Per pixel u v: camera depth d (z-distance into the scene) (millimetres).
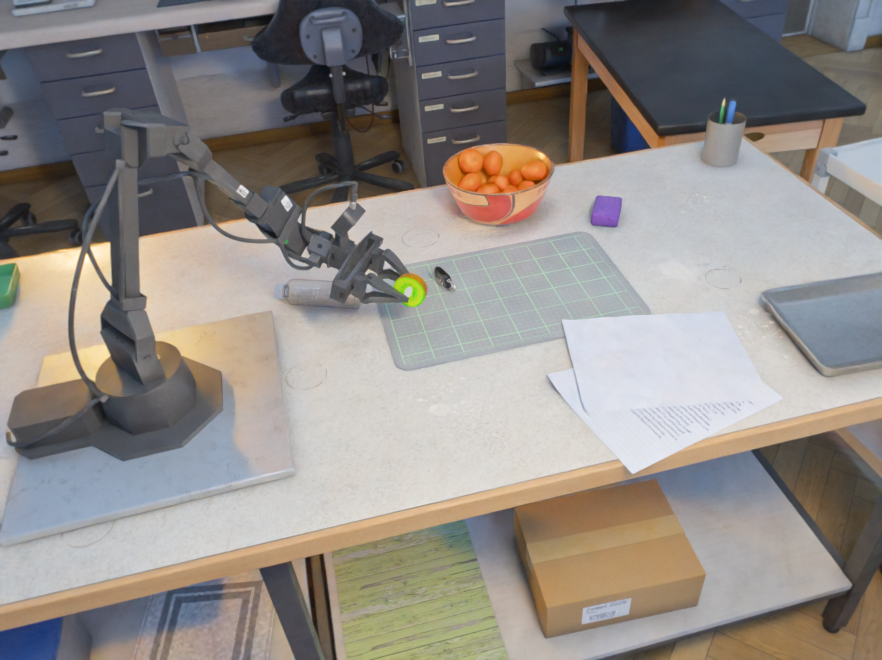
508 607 1558
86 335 1309
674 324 1225
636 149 3519
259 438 1065
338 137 3211
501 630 1519
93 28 2565
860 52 4447
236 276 1425
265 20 2909
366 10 2602
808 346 1123
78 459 1056
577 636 1499
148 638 1550
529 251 1423
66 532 976
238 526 966
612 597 1444
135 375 1049
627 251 1408
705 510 1716
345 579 1631
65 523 968
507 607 1558
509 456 1030
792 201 1512
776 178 1590
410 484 1002
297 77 3810
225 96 3782
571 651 1475
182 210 3081
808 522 1694
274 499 997
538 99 4186
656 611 1513
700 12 2815
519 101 4166
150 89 2758
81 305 1382
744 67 2354
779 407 1070
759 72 2314
